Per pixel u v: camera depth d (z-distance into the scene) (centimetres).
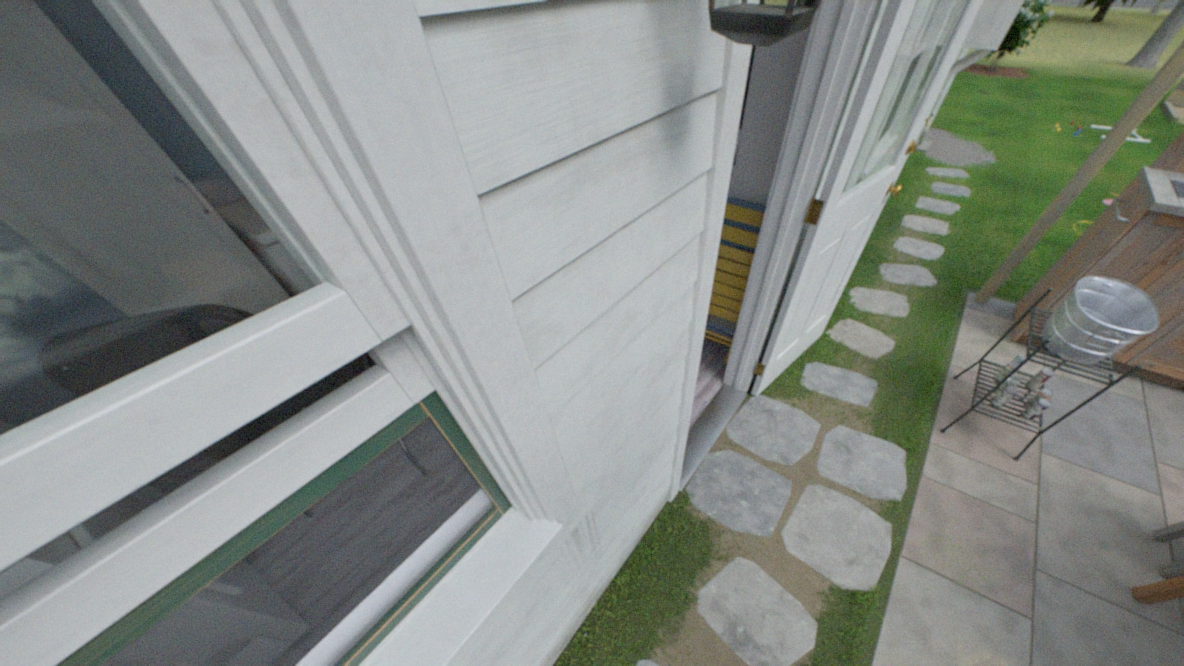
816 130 132.7
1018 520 189.8
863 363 257.5
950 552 179.9
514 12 33.5
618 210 56.7
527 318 51.6
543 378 60.7
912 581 171.8
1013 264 275.7
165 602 38.7
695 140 65.7
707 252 88.2
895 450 215.4
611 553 146.5
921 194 427.4
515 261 45.2
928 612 164.0
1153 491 199.9
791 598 167.3
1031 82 742.4
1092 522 189.3
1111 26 1196.7
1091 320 160.3
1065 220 387.7
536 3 34.6
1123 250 212.2
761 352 219.0
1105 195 422.3
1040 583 171.5
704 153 69.8
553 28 36.8
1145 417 230.5
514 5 33.2
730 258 217.4
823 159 139.0
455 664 80.1
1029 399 204.1
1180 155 211.9
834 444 217.8
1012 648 155.8
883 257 341.4
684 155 64.8
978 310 295.7
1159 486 202.0
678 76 54.3
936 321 284.2
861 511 192.6
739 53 62.0
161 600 38.3
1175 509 193.6
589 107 44.0
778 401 237.9
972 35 245.2
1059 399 239.3
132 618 37.0
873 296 306.7
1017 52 770.0
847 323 285.4
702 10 52.9
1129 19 1299.9
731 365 232.1
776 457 212.3
